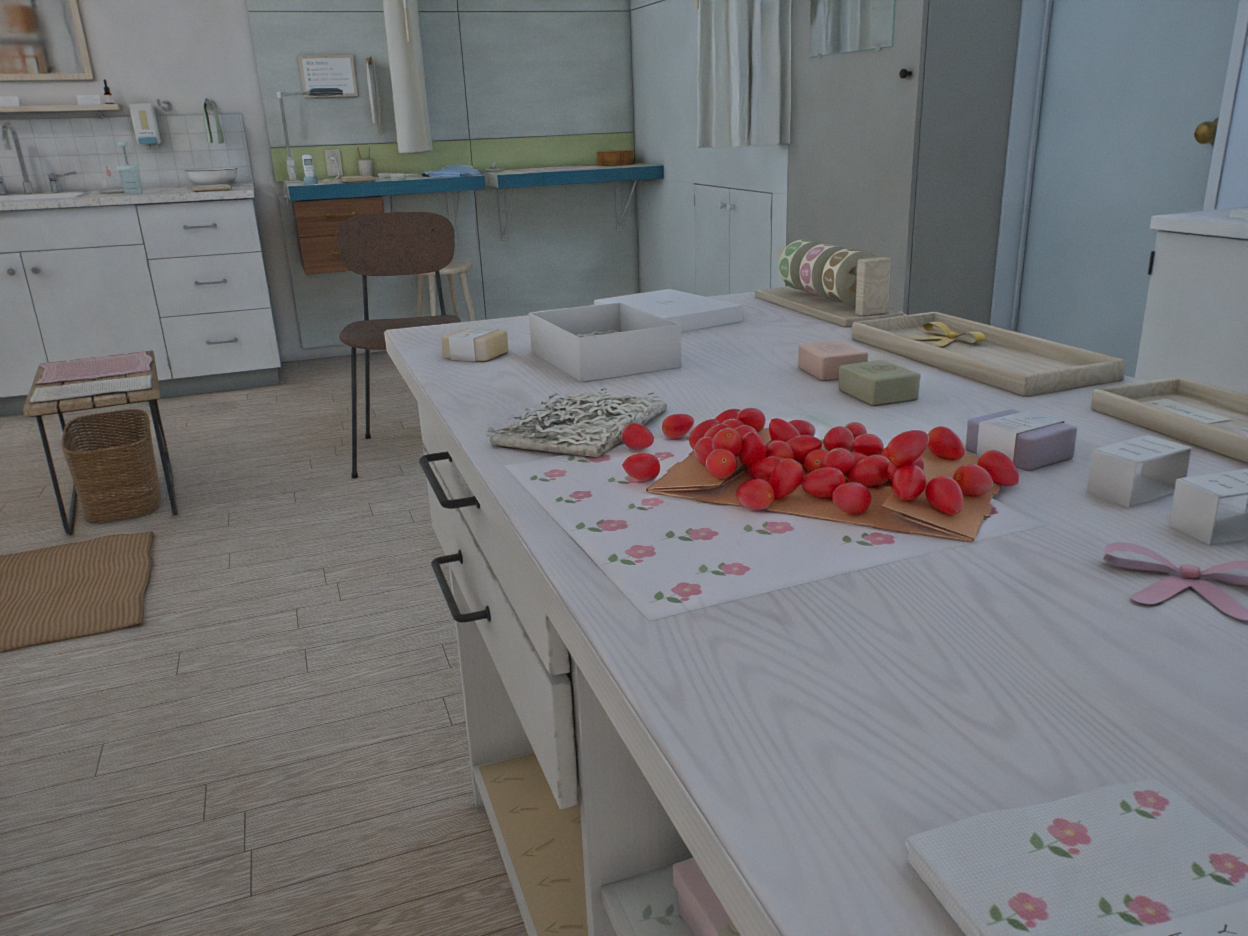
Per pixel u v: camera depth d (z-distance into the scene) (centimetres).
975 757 43.4
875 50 303.6
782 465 70.2
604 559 63.8
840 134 328.2
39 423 271.5
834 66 325.7
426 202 480.3
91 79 418.6
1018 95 298.4
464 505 101.3
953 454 74.9
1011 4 289.1
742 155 396.2
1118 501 69.5
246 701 198.2
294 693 200.3
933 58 285.9
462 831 159.5
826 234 345.5
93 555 268.3
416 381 111.1
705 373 108.4
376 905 145.4
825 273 132.1
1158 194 266.9
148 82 427.4
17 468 342.8
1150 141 266.9
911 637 53.3
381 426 374.0
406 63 433.5
